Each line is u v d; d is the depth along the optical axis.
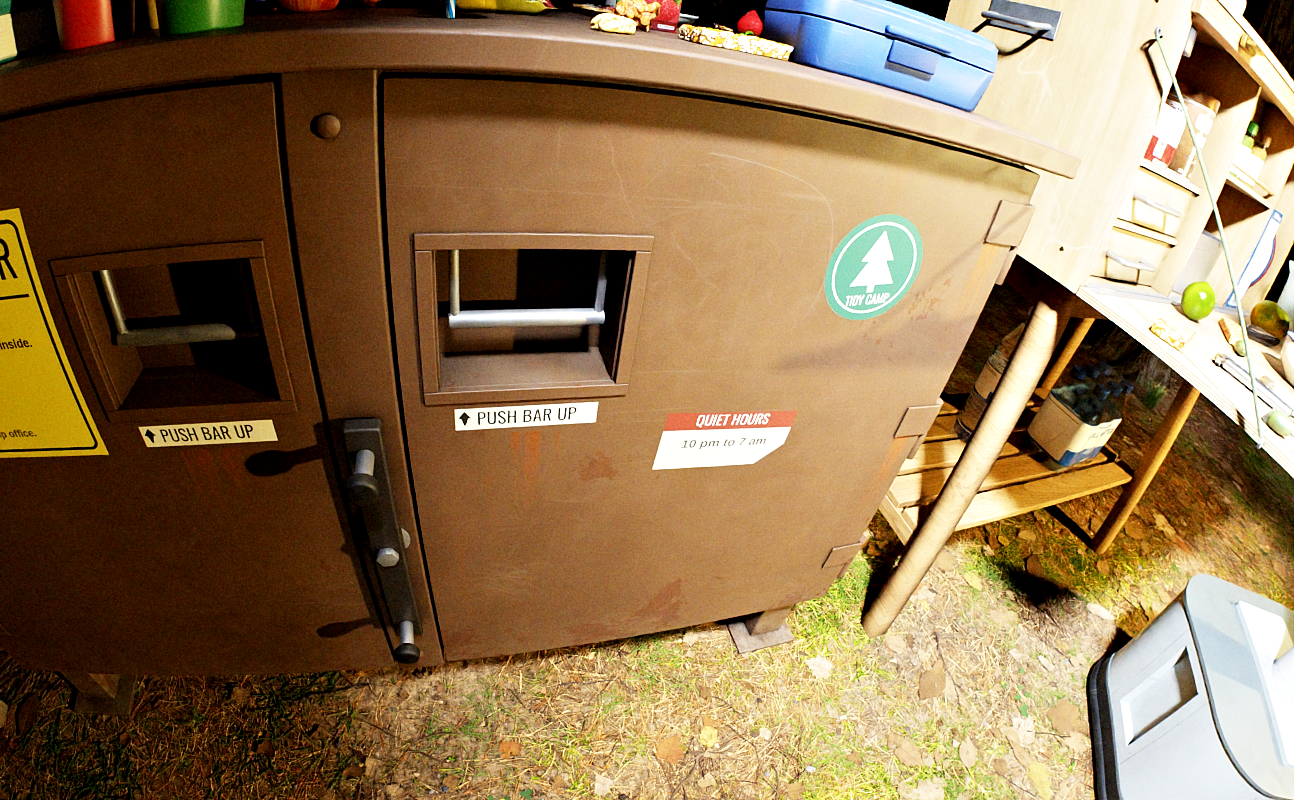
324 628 0.591
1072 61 0.562
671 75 0.324
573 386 0.480
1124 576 1.201
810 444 0.621
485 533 0.563
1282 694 0.579
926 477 1.032
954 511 0.845
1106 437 1.102
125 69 0.221
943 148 0.434
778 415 0.575
